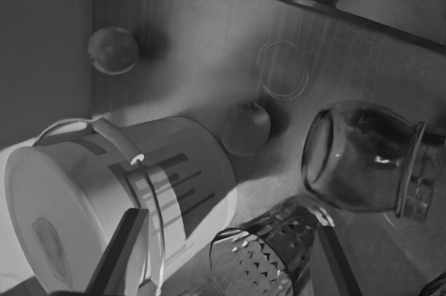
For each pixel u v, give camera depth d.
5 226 0.603
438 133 0.279
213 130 0.467
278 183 0.432
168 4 0.452
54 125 0.412
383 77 0.332
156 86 0.505
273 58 0.390
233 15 0.403
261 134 0.391
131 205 0.359
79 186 0.334
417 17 0.883
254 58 0.403
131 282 0.141
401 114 0.332
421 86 0.316
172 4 0.448
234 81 0.427
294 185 0.420
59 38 0.539
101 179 0.355
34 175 0.375
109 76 0.558
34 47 0.518
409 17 0.894
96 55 0.461
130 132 0.426
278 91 0.397
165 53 0.478
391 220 0.365
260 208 0.459
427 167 0.268
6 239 0.614
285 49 0.379
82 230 0.348
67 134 0.617
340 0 0.976
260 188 0.450
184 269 0.586
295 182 0.418
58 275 0.413
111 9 0.513
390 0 0.907
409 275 0.370
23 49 0.508
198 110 0.473
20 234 0.446
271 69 0.395
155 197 0.353
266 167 0.435
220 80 0.438
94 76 0.580
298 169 0.411
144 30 0.488
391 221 0.365
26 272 0.674
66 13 0.531
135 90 0.533
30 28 0.503
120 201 0.354
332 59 0.354
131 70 0.525
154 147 0.412
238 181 0.467
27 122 0.557
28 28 0.501
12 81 0.515
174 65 0.475
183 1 0.437
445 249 0.342
